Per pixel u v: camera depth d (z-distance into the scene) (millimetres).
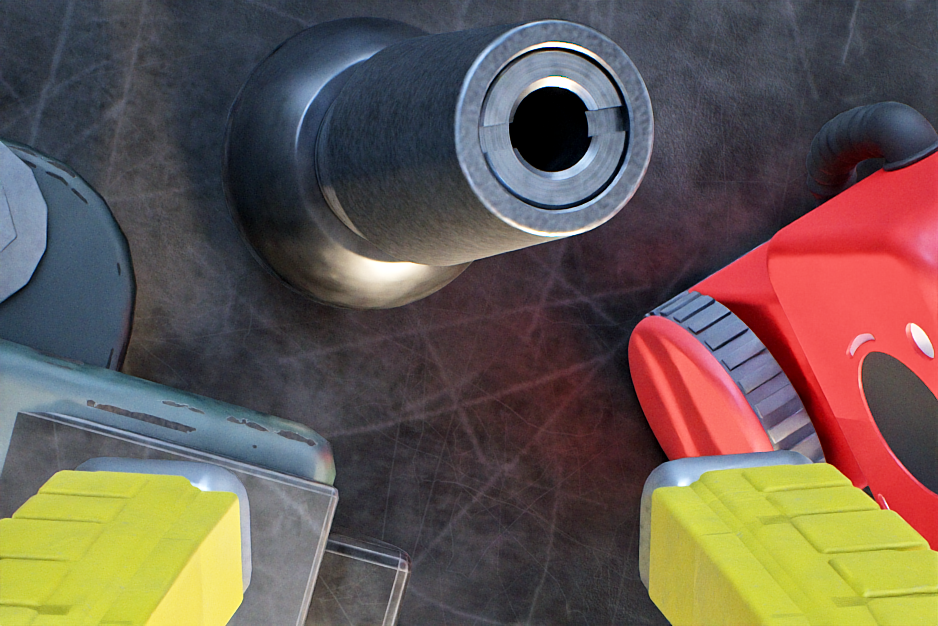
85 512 235
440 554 519
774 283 459
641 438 529
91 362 472
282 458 406
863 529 229
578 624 531
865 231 418
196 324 495
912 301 410
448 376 514
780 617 213
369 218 415
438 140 369
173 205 491
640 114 371
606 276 521
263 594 404
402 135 384
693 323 483
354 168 409
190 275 494
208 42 488
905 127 446
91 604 215
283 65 455
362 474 511
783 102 528
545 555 526
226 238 495
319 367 505
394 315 508
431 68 380
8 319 466
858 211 433
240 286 497
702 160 524
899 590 215
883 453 458
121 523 233
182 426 399
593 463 527
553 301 518
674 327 486
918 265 404
